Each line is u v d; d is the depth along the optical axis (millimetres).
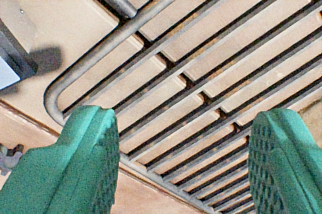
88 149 67
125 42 276
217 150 381
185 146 369
